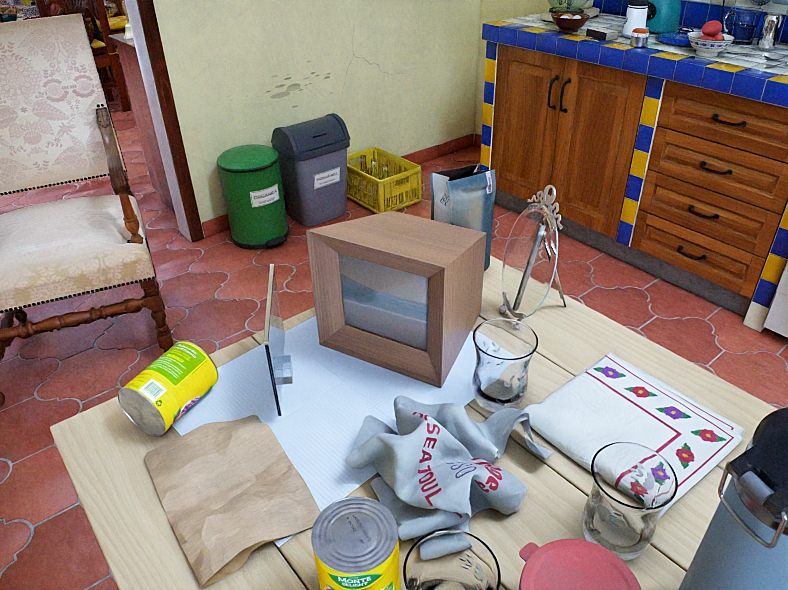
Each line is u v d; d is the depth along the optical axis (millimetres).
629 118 2312
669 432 725
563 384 807
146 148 3071
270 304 747
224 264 2716
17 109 2007
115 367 2140
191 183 2755
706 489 658
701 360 2090
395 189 3044
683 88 2099
